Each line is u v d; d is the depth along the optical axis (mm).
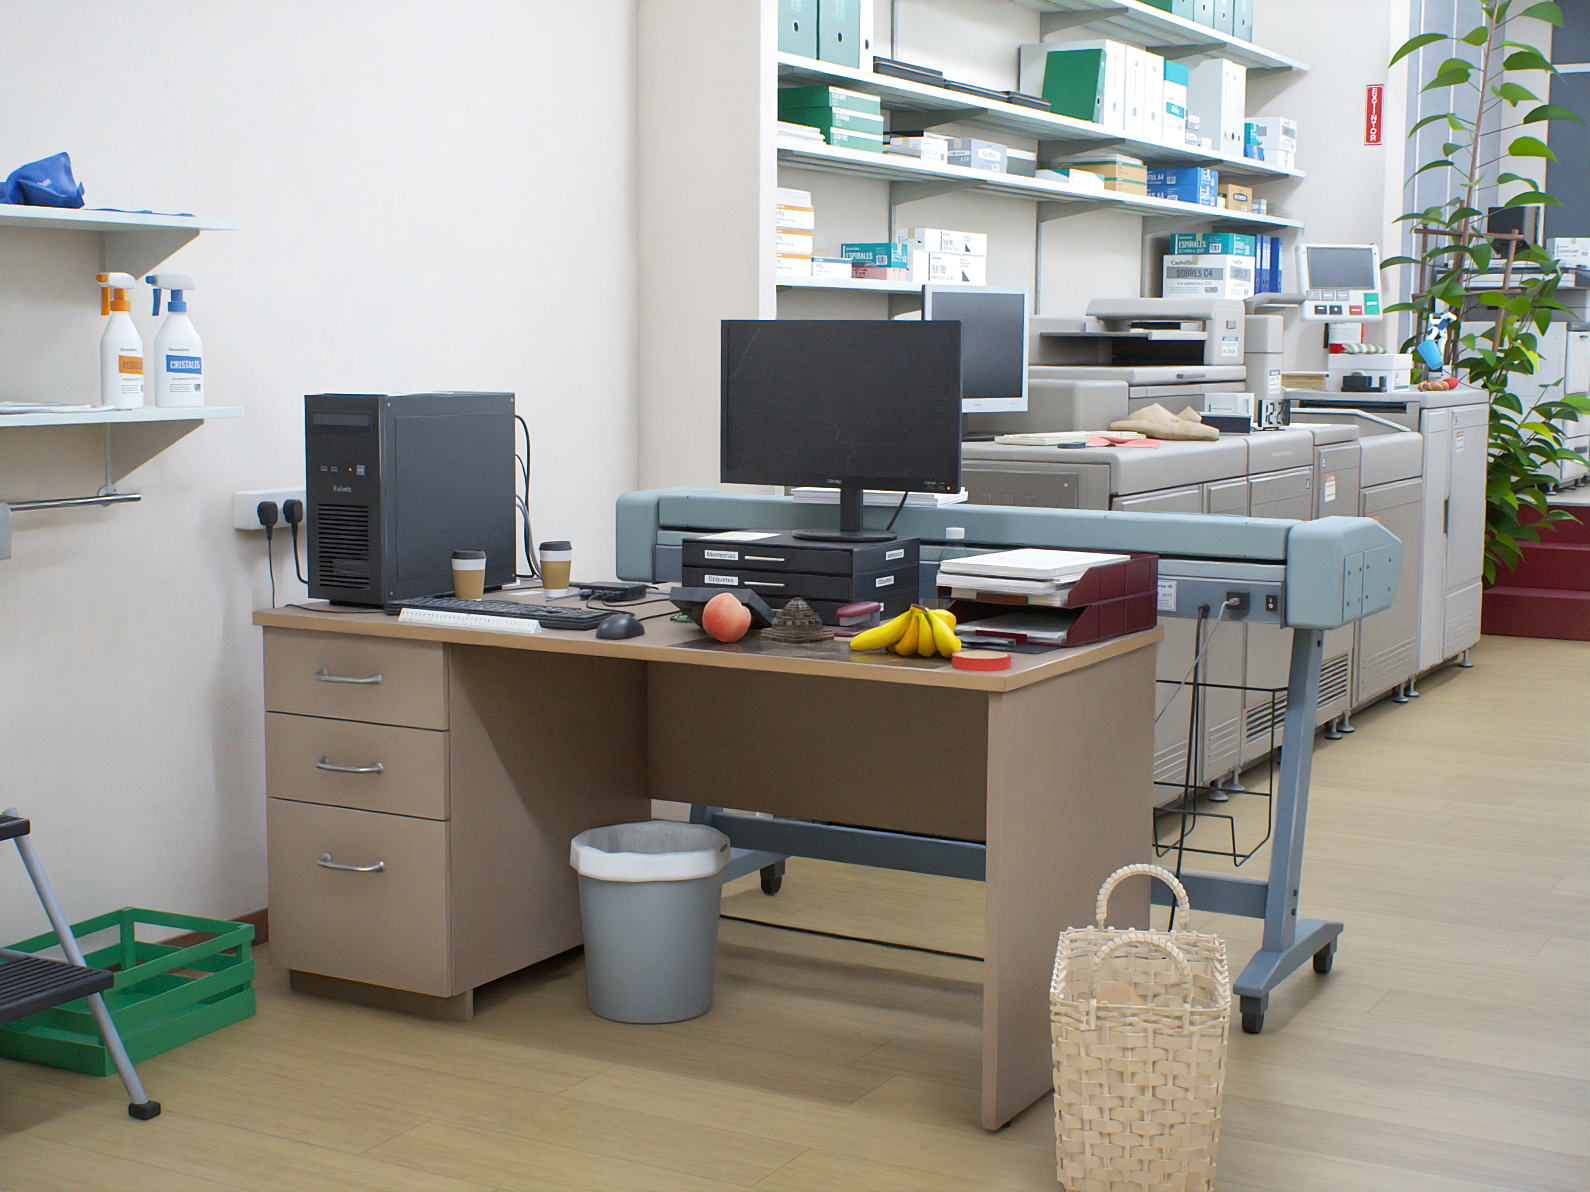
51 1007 3510
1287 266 9645
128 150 4229
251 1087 3782
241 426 4538
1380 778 6503
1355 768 6652
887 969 4511
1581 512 10016
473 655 4094
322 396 4253
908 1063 3930
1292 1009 4261
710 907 4165
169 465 4371
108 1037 3652
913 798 4335
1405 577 7667
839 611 3903
